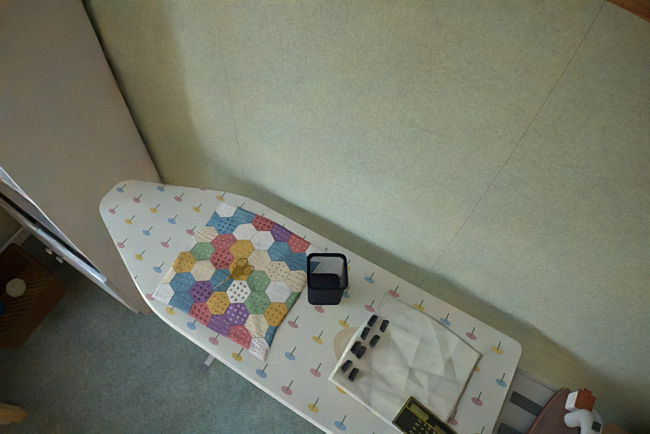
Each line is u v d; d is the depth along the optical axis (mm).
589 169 485
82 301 1770
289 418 1514
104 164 1100
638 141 417
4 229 1814
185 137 1061
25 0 693
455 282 865
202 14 671
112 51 929
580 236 573
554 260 643
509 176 572
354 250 1013
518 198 593
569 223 568
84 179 1061
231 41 685
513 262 708
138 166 1228
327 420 715
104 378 1596
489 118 520
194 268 873
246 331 801
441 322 804
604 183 485
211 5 643
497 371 750
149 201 970
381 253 949
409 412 715
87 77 913
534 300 753
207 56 752
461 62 483
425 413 713
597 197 507
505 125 514
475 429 698
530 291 740
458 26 450
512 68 450
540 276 692
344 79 612
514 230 648
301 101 705
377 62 555
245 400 1550
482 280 803
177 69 840
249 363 770
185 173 1248
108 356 1643
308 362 769
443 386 738
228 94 809
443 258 823
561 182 526
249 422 1508
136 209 959
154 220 941
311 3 538
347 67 591
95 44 886
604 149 452
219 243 906
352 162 754
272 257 884
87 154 1029
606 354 740
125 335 1689
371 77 581
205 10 659
